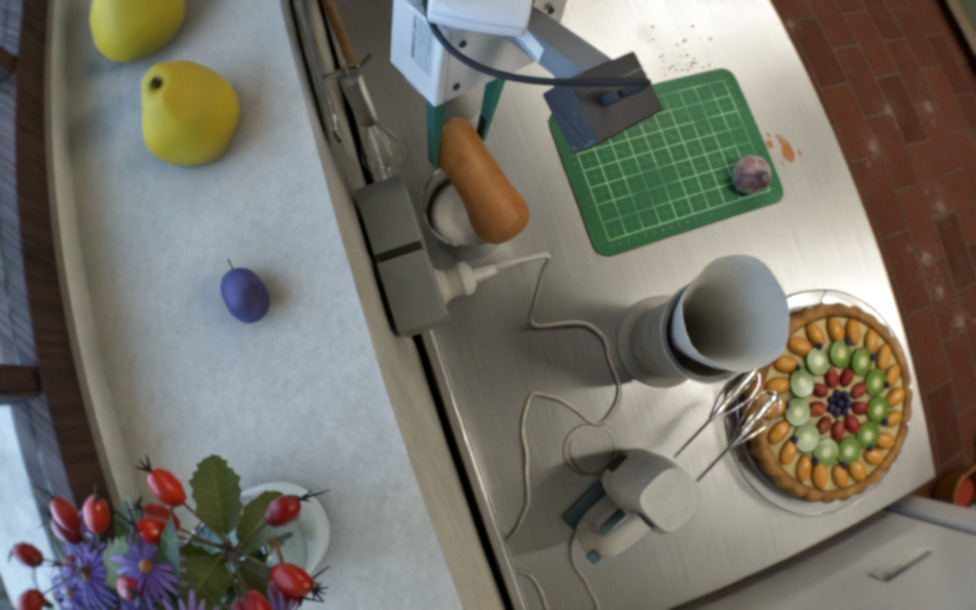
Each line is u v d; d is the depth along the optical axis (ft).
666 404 2.825
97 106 1.554
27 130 1.341
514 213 2.055
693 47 2.982
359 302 1.507
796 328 2.674
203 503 0.846
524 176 2.914
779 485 2.632
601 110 1.330
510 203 2.052
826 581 2.526
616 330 2.854
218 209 1.526
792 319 2.683
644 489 2.203
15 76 1.294
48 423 1.215
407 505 1.465
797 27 5.978
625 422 2.818
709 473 2.798
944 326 5.698
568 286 2.870
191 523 1.456
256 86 1.556
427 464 1.781
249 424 1.480
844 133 5.871
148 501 1.459
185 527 1.454
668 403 2.826
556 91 1.338
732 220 2.902
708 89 2.952
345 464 1.473
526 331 2.851
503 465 2.799
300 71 1.638
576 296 2.866
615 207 2.894
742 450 2.807
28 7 1.349
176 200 1.528
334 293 1.509
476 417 2.817
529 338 2.849
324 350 1.497
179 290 1.508
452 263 2.877
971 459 5.568
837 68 5.940
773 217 2.905
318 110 1.795
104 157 1.540
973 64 5.957
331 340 1.499
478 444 2.806
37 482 1.202
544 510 2.781
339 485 1.468
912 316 5.705
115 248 1.517
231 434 1.477
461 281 2.036
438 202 2.710
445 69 1.498
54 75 1.483
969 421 5.606
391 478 1.471
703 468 2.800
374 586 1.447
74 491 1.210
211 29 1.573
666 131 2.929
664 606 2.741
